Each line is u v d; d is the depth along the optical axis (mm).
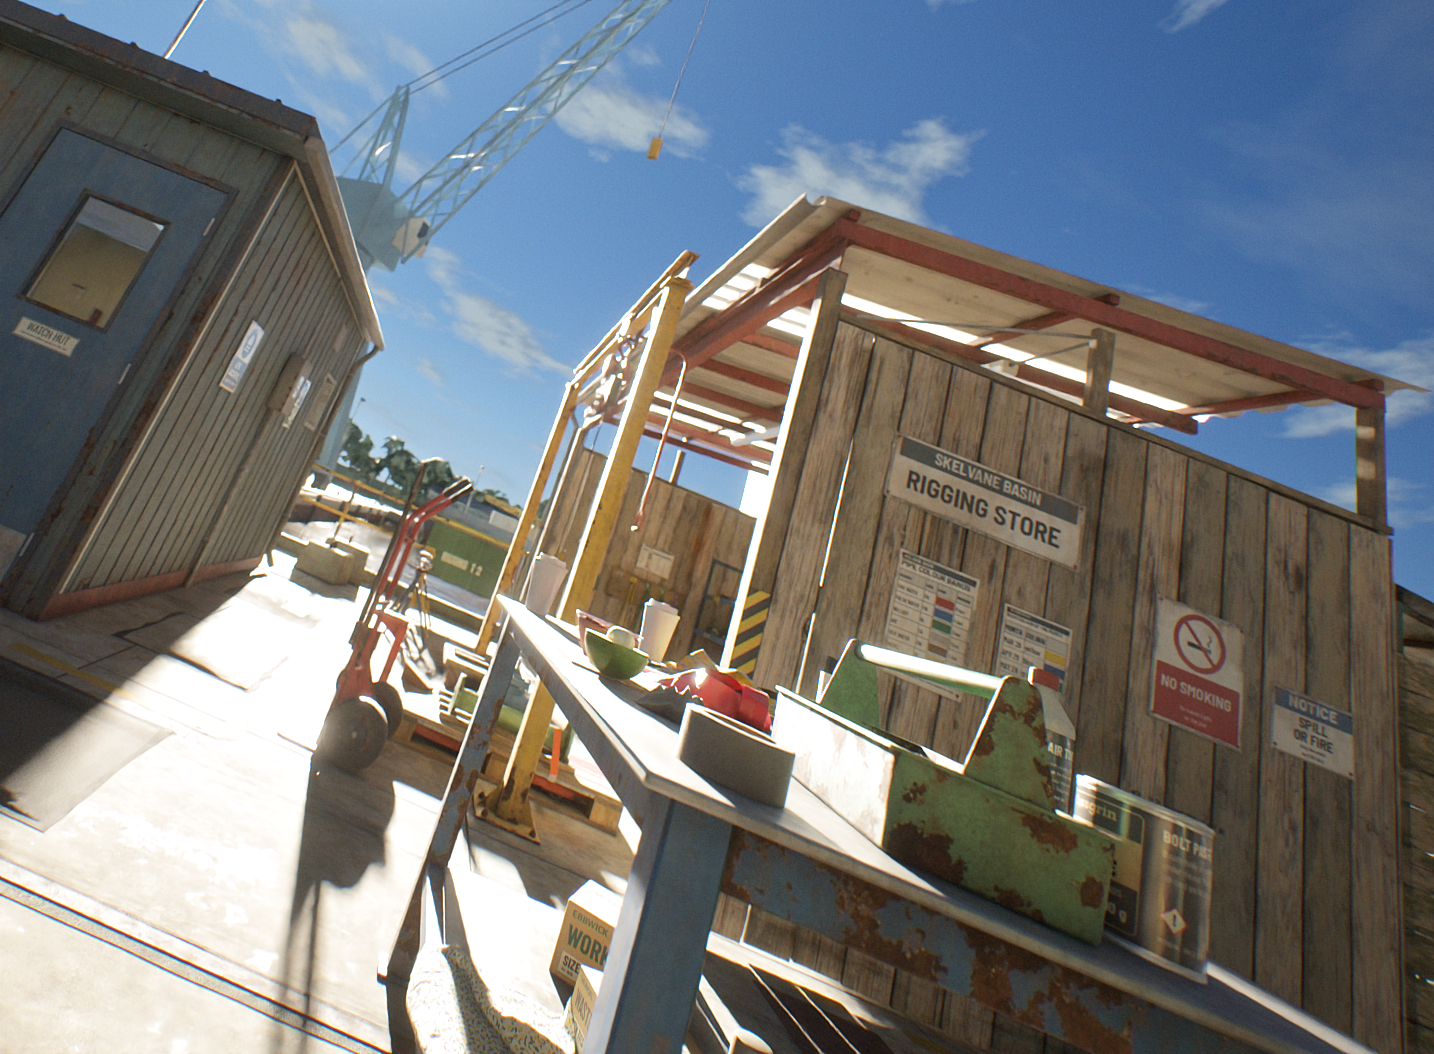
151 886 1823
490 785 3660
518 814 3244
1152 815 783
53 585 3341
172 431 3961
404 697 3979
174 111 4143
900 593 3353
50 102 4094
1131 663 3344
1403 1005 3016
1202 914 754
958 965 672
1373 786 3266
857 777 811
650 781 654
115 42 3907
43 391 3611
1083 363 4780
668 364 6840
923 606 3344
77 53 3916
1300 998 2991
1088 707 3271
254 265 4205
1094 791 824
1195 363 4326
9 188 3923
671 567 10008
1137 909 757
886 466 3535
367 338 8196
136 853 1930
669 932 653
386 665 3995
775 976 2822
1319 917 3088
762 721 1366
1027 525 3498
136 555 4144
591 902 1718
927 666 925
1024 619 3362
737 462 10560
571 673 1103
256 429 5509
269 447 6060
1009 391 3707
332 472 10133
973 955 675
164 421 3809
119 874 1818
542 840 3217
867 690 1111
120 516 3752
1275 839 3167
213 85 3875
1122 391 4996
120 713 2722
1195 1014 633
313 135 3927
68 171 3978
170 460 4097
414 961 1874
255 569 7163
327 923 1973
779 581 3329
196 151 4078
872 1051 2535
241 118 3877
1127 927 755
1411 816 3332
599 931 1644
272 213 4165
